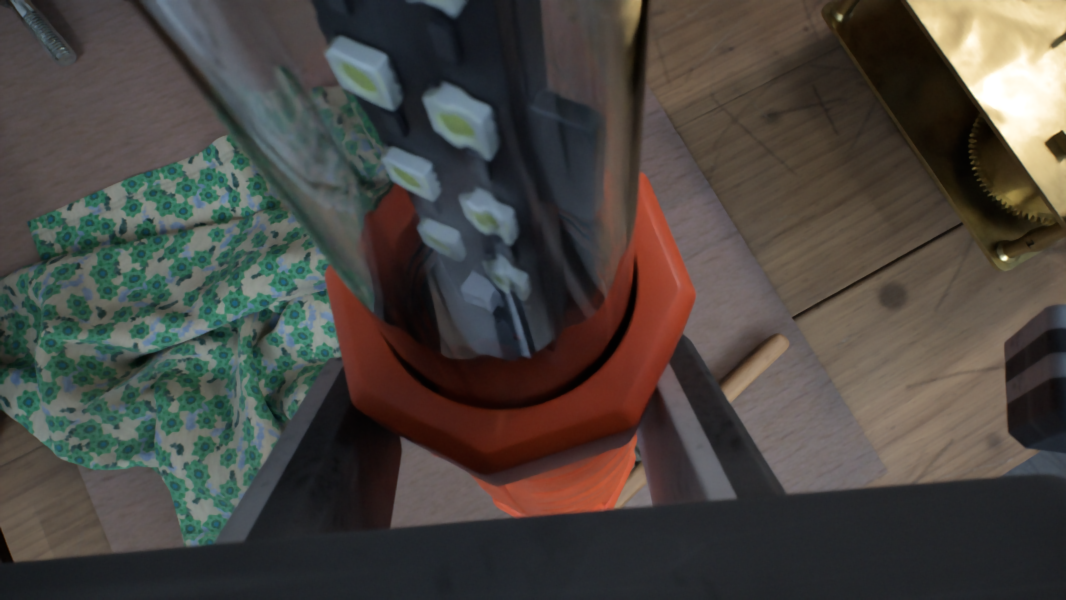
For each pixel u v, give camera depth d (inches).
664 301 3.75
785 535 2.08
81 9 16.57
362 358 3.74
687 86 16.96
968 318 16.07
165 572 2.12
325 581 2.04
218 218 15.61
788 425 15.31
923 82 14.80
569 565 2.03
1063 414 3.49
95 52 16.36
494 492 6.24
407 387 3.67
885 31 15.01
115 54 16.37
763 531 2.10
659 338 3.69
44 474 14.41
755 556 2.01
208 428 14.19
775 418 15.32
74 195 15.62
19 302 14.82
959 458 15.38
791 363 15.60
